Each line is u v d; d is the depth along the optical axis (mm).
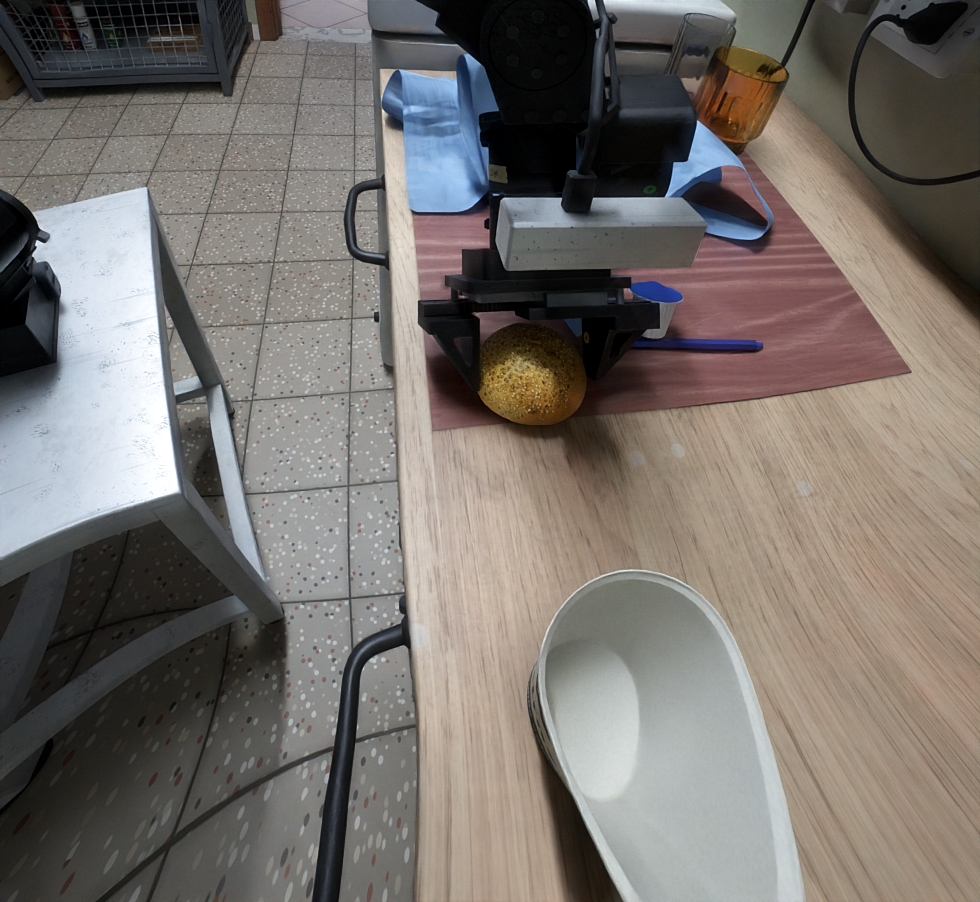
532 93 282
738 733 184
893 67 580
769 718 250
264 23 2272
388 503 1025
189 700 774
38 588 748
